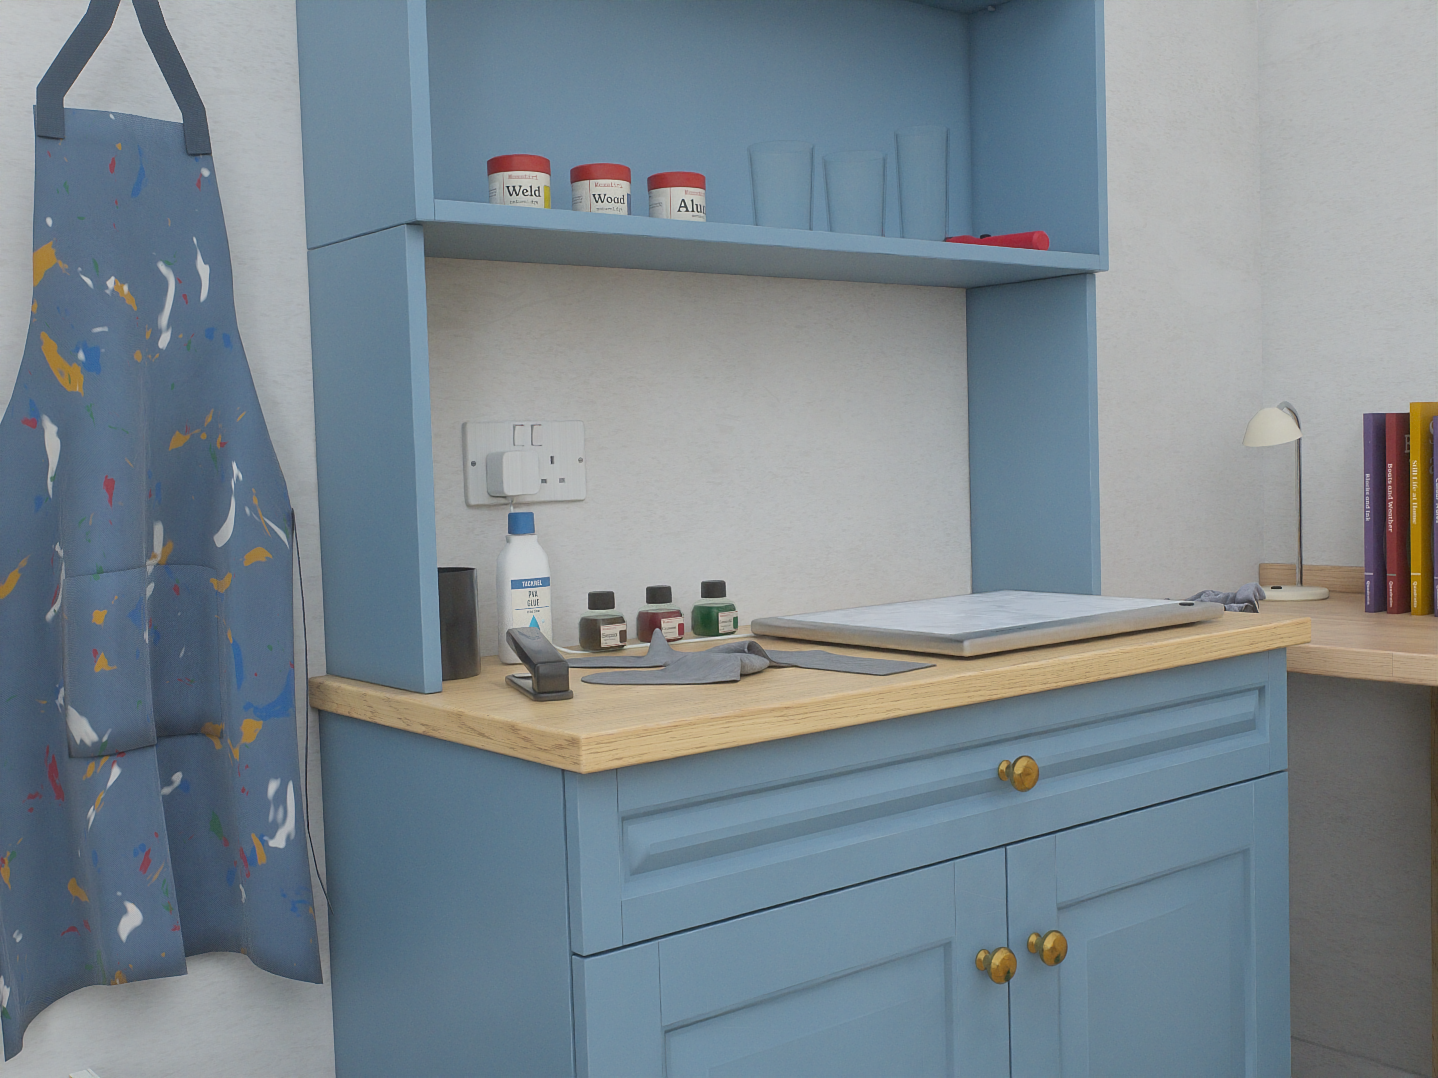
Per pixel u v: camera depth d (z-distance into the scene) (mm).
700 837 1279
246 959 1513
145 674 1376
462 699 1366
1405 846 2411
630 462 1779
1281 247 2511
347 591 1506
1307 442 2497
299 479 1535
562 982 1233
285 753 1456
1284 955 1815
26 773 1361
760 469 1898
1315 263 2468
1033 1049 1542
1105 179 1940
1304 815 2540
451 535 1640
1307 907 2546
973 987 1486
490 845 1306
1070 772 1579
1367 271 2402
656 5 1763
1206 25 2434
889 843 1412
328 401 1513
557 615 1723
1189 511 2437
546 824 1237
